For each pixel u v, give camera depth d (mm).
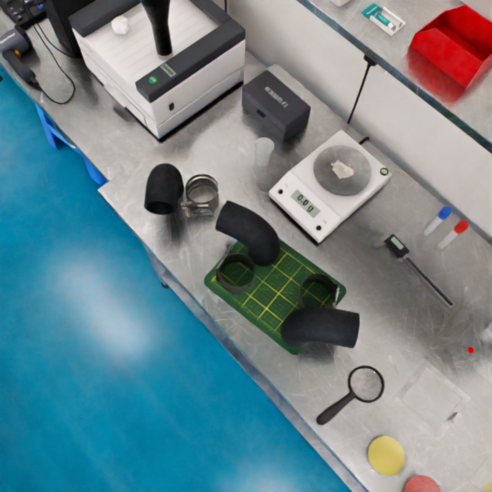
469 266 1213
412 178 1305
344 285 1191
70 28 1422
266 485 1750
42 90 1442
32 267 2046
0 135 2286
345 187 1210
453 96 823
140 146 1391
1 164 2228
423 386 1104
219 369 1899
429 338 1145
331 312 1015
